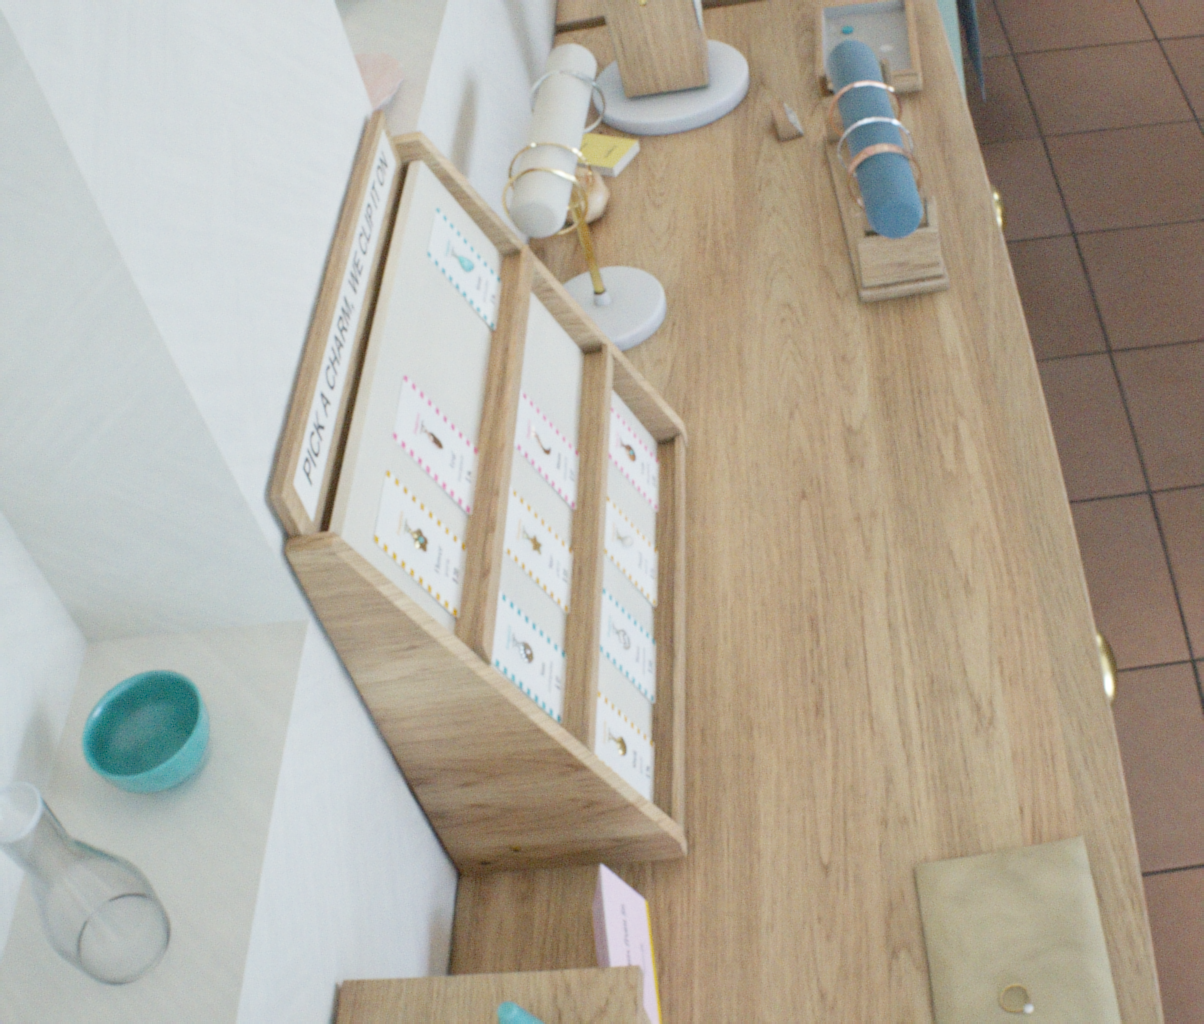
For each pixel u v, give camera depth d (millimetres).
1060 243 2784
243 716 818
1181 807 1959
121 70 692
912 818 1007
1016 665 1070
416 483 935
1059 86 3132
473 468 997
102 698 799
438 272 1056
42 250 678
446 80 1300
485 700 908
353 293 959
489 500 980
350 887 860
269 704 820
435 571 914
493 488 976
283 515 820
